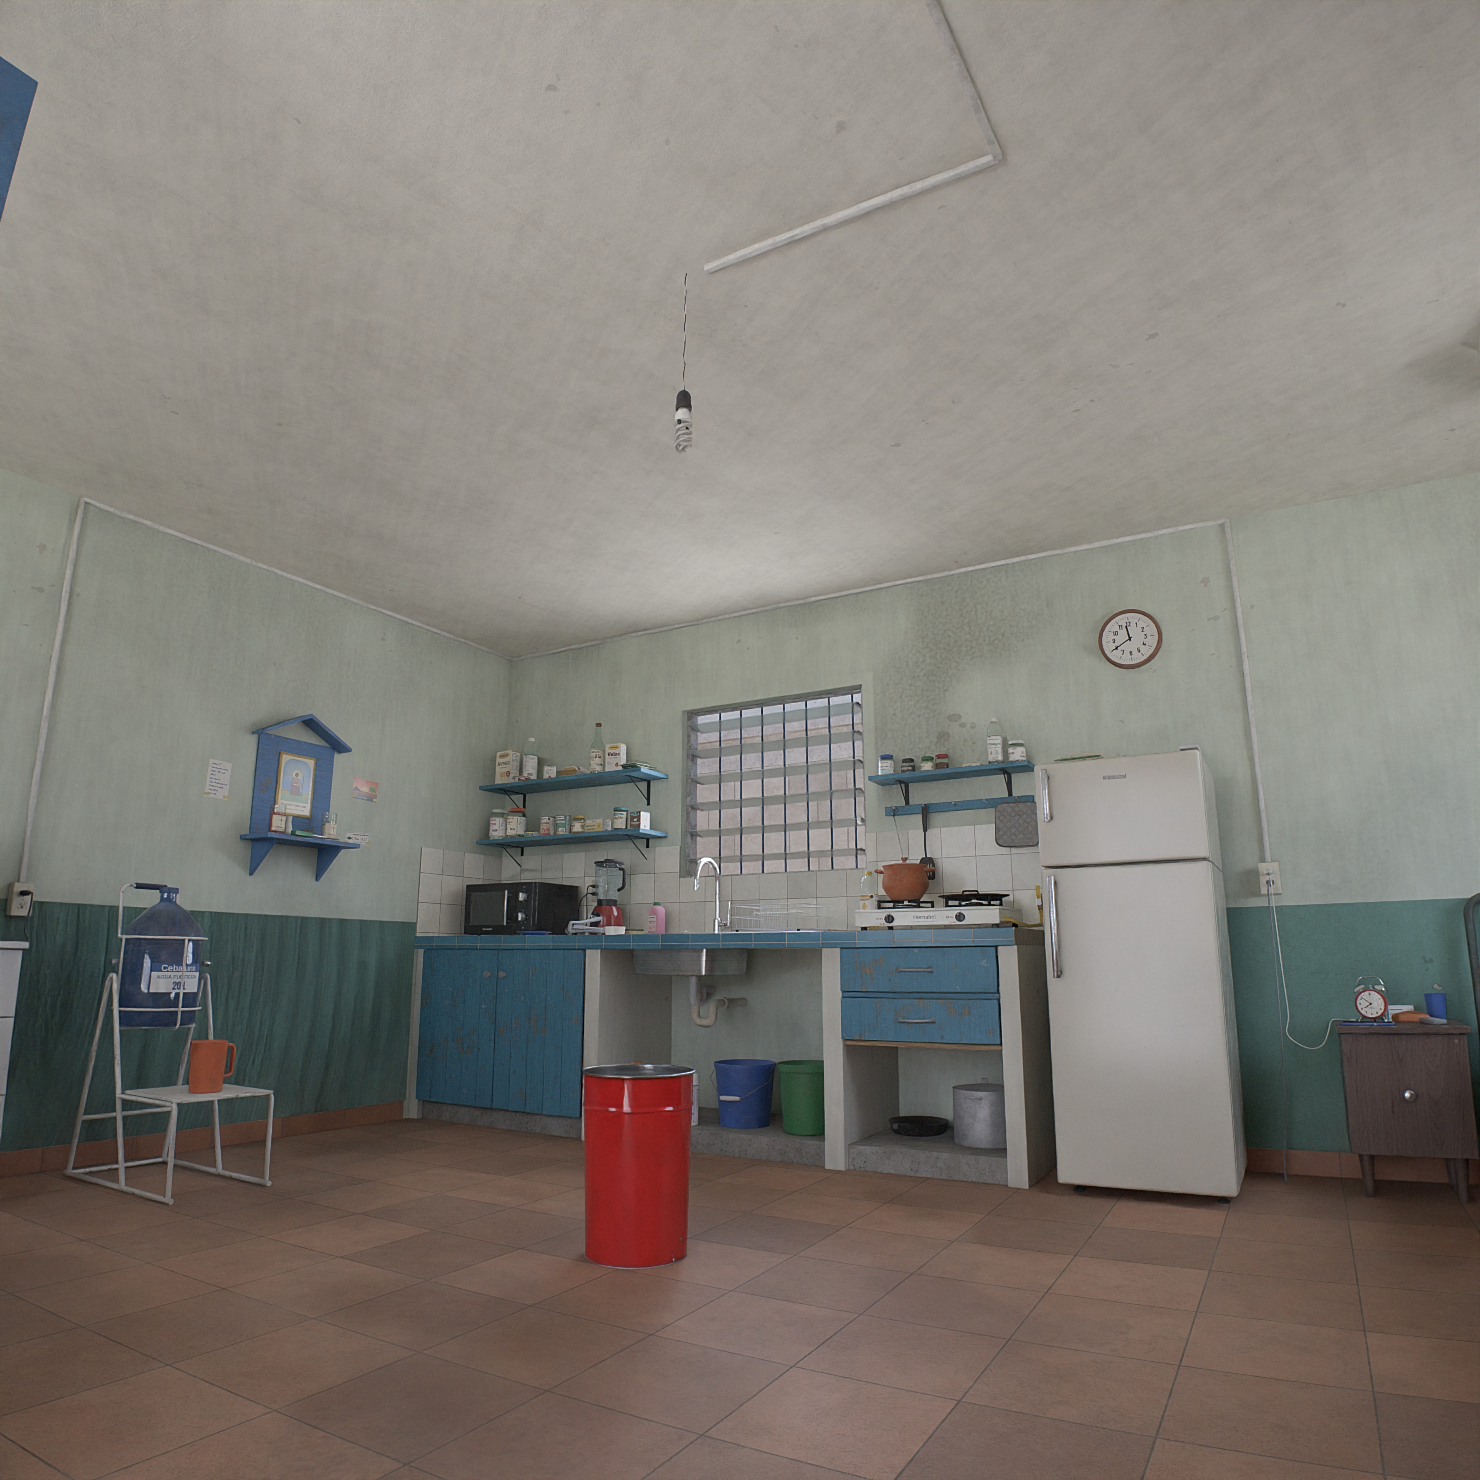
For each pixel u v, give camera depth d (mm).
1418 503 3553
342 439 3308
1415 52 1802
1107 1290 2224
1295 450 3355
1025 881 4027
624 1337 1973
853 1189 3292
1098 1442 1498
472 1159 3759
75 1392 1613
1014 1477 1400
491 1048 4516
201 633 4077
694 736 5099
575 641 5462
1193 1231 2689
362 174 2158
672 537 4115
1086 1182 3116
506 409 3140
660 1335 1985
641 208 2280
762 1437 1541
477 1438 1525
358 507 3818
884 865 3993
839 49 1855
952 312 2658
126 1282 2203
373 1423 1564
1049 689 4138
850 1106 3692
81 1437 1455
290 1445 1476
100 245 2346
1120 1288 2235
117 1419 1525
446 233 2352
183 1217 2795
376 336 2751
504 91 1948
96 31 1764
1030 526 3997
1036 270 2483
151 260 2409
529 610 4973
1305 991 3447
